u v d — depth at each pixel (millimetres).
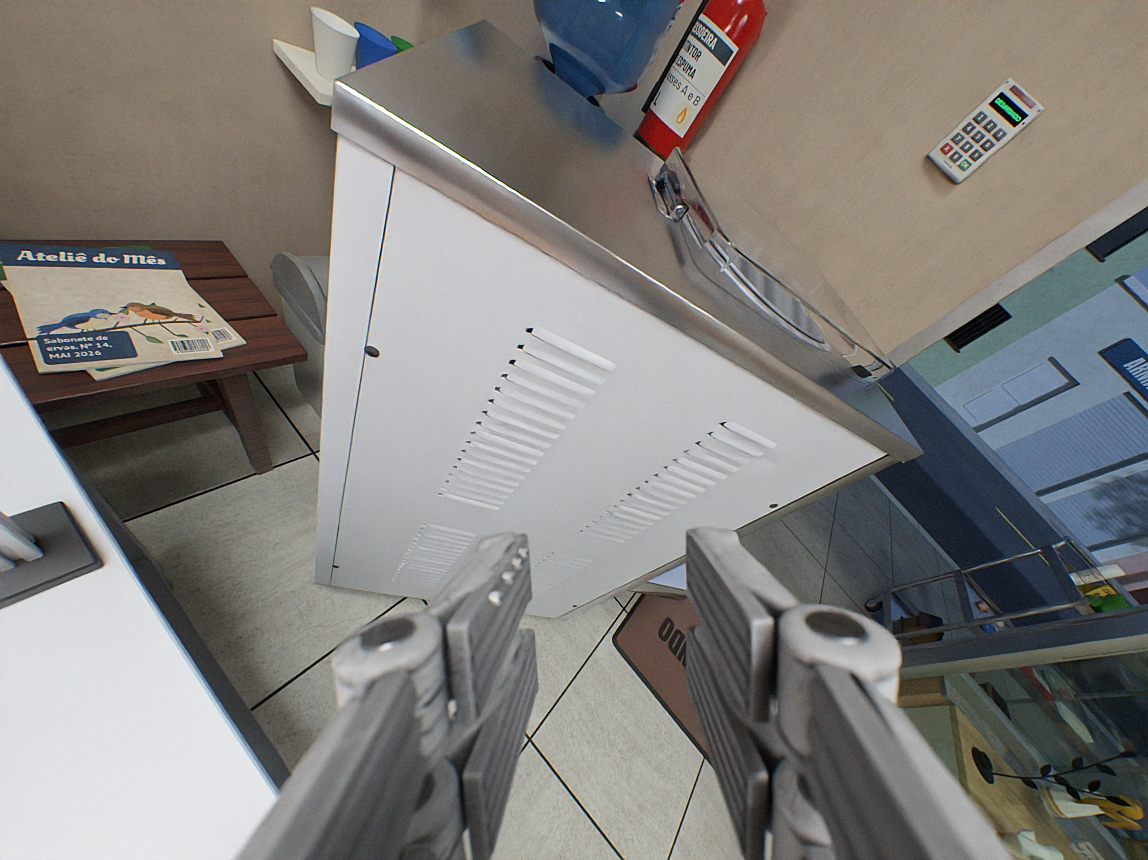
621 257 271
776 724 63
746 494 537
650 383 369
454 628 64
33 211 599
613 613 1315
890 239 948
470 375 359
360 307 302
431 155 221
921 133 849
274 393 1110
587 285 289
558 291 292
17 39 474
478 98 296
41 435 296
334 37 601
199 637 620
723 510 575
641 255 297
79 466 807
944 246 898
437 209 246
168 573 794
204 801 245
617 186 370
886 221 939
